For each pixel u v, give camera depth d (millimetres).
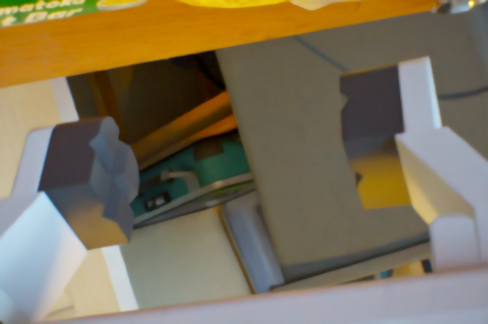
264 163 1414
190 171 2188
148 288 2573
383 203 146
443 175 124
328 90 1334
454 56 1235
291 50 1365
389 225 1297
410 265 2432
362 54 1307
